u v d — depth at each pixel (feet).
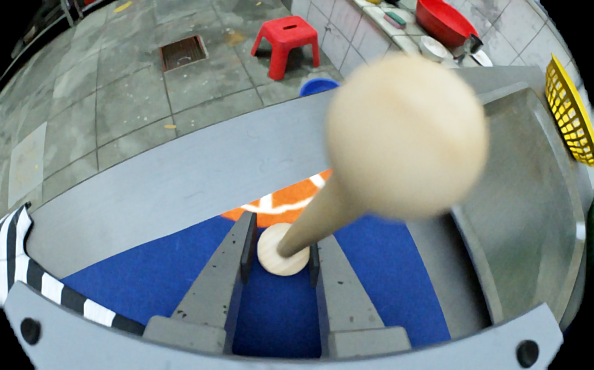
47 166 2.641
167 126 3.123
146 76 3.375
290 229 0.177
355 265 0.387
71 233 0.338
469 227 0.380
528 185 0.537
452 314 0.387
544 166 0.596
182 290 0.337
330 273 0.240
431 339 0.358
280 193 0.403
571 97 0.537
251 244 0.295
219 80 3.494
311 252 0.284
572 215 0.572
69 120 2.942
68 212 0.349
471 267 0.425
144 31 3.752
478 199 0.479
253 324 0.333
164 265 0.342
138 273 0.328
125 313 0.303
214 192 0.406
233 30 3.934
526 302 0.411
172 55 3.907
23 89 2.975
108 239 0.351
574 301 0.440
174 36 3.747
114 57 3.458
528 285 0.428
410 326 0.363
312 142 0.462
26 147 2.632
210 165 0.420
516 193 0.513
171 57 3.553
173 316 0.175
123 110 3.126
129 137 3.005
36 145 2.691
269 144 0.448
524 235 0.474
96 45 3.538
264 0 4.419
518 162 0.557
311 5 3.603
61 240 0.329
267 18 4.171
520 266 0.442
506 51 2.373
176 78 3.415
